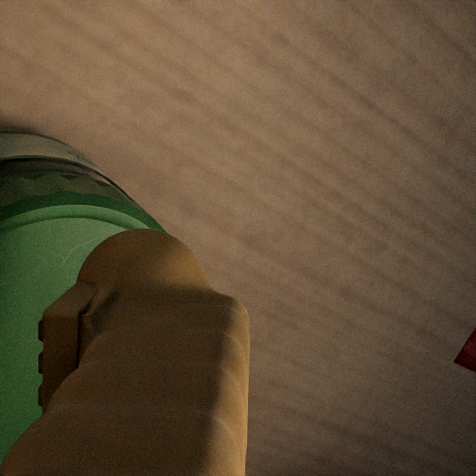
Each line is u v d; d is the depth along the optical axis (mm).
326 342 327
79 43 237
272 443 334
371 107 294
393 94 296
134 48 245
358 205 308
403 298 338
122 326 146
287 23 265
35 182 202
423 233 329
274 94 273
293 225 297
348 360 336
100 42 239
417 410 369
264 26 262
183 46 252
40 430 94
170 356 127
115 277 163
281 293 307
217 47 257
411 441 375
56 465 86
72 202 197
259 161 280
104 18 237
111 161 255
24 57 231
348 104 288
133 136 255
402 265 330
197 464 88
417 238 329
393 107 298
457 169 325
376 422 359
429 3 288
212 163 272
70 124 244
